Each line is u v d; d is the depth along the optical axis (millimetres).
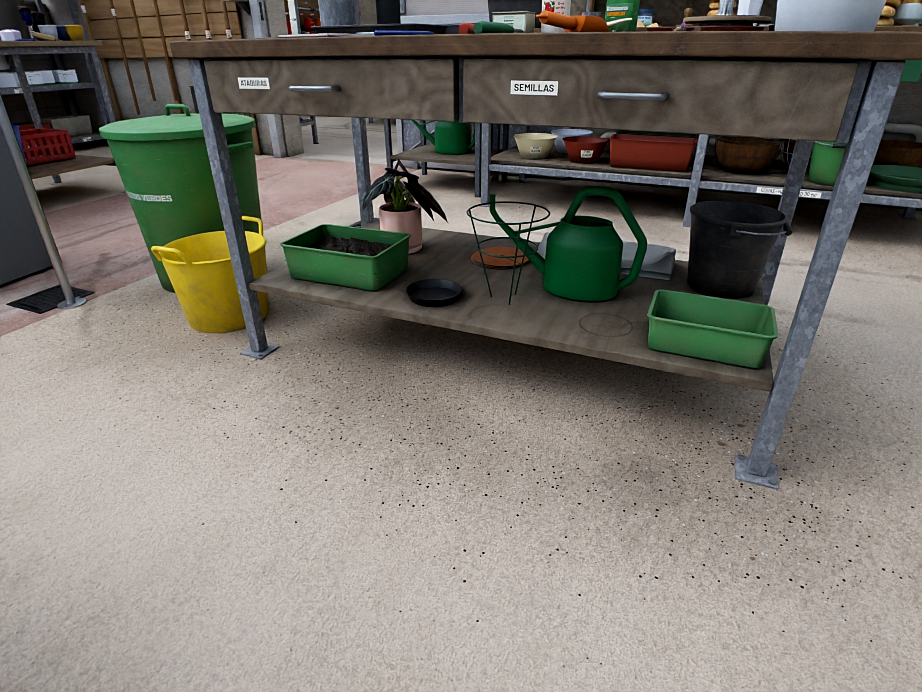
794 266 2179
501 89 962
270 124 4305
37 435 1246
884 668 762
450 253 1667
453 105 1011
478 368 1498
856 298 1899
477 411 1322
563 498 1065
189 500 1064
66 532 992
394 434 1245
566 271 1323
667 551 950
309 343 1631
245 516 1028
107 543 970
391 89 1045
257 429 1264
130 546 965
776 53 773
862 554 937
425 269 1548
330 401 1363
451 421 1287
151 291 1992
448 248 1708
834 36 738
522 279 1477
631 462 1156
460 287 1378
